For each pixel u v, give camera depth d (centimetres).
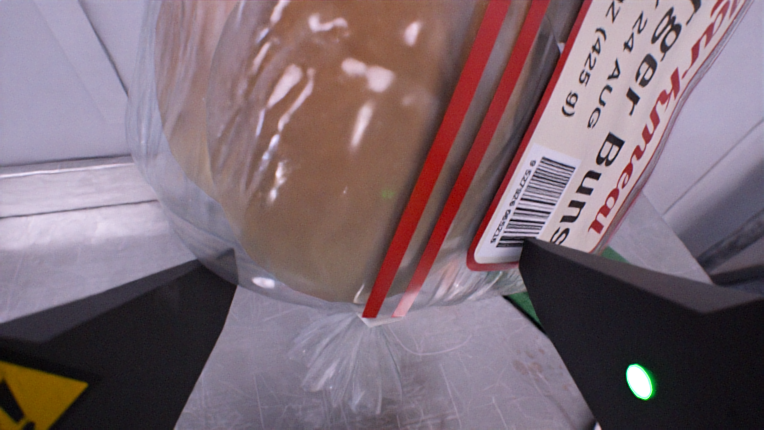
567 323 8.9
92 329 6.3
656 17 9.6
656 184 73.7
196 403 33.9
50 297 38.2
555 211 11.1
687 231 95.8
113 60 34.3
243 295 40.0
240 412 33.8
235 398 34.4
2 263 39.7
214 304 9.7
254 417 33.7
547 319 9.7
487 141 7.8
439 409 35.3
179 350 8.4
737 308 5.2
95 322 6.4
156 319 7.7
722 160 71.4
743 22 47.1
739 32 48.3
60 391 5.8
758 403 5.0
